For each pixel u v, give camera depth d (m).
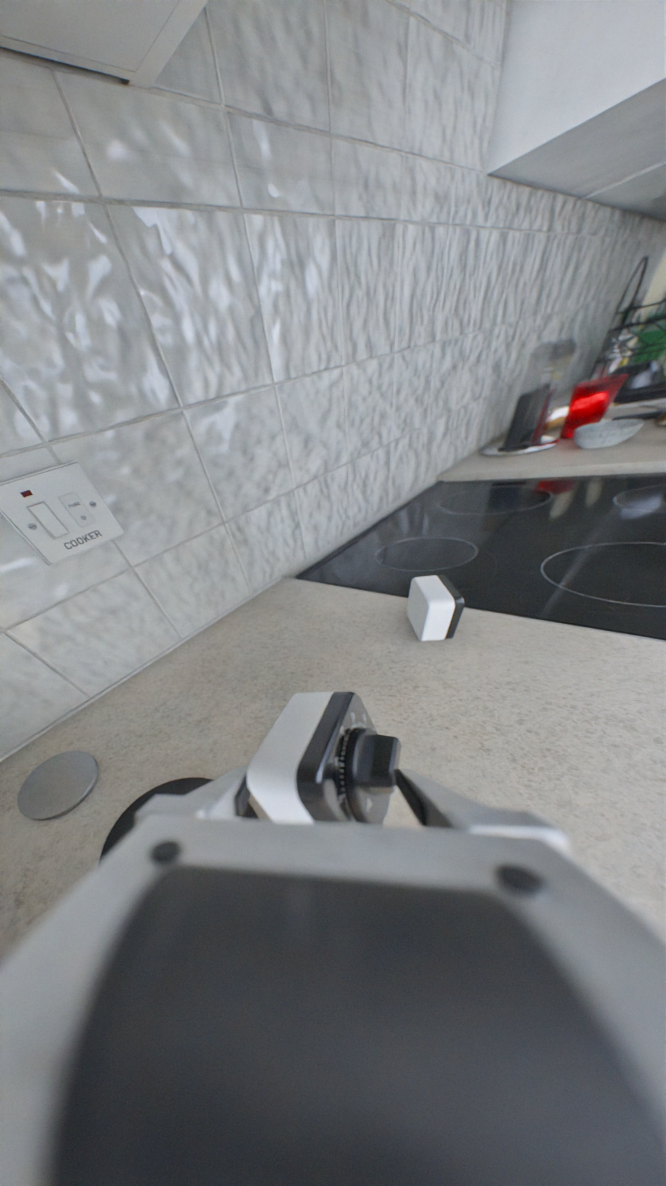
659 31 0.363
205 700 0.362
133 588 0.382
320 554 0.626
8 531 0.280
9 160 0.202
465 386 0.717
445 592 0.318
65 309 0.247
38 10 0.173
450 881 0.051
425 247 0.465
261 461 0.430
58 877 0.245
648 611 0.338
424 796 0.100
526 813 0.075
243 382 0.367
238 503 0.433
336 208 0.355
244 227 0.303
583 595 0.379
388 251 0.425
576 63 0.398
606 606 0.357
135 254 0.260
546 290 0.786
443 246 0.489
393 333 0.495
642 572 0.387
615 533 0.464
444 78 0.375
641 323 0.872
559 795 0.215
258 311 0.345
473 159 0.456
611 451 0.682
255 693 0.353
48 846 0.267
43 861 0.258
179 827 0.072
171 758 0.309
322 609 0.453
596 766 0.224
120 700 0.394
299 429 0.450
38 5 0.171
